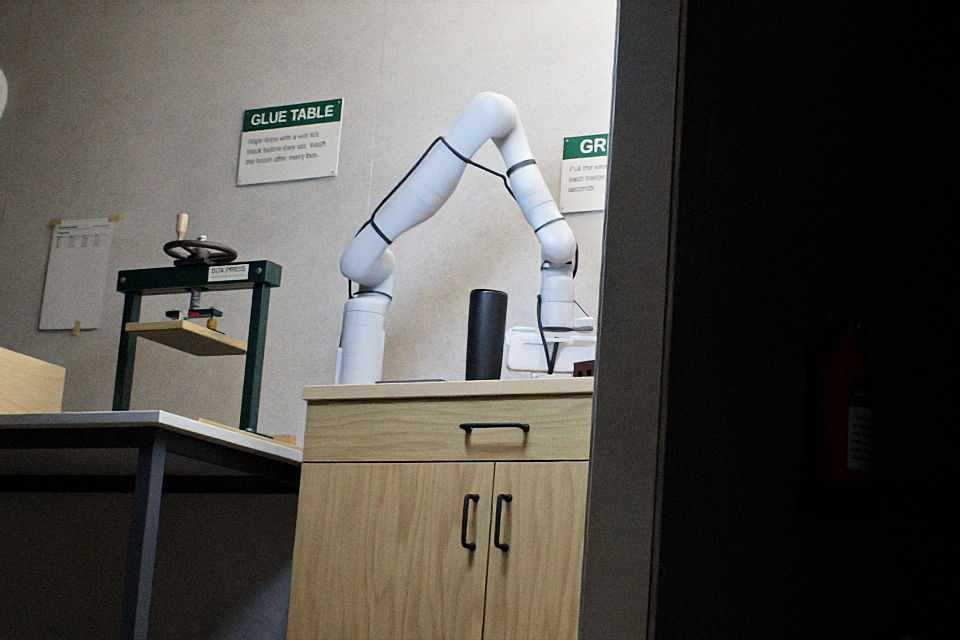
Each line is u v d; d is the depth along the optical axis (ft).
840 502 10.934
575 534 11.902
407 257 14.840
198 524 15.256
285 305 15.316
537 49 14.682
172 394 15.682
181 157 16.211
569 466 12.029
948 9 14.488
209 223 15.895
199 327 13.922
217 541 15.126
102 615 15.532
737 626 10.247
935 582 13.514
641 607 9.251
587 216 14.135
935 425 13.657
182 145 16.236
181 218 14.189
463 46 15.030
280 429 15.068
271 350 15.284
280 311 15.327
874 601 12.294
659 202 9.700
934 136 13.967
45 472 15.676
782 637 10.826
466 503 12.182
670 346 9.519
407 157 15.054
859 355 11.218
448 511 12.386
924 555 13.301
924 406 13.436
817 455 11.147
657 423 9.431
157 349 15.867
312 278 15.244
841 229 12.017
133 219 16.322
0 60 17.585
